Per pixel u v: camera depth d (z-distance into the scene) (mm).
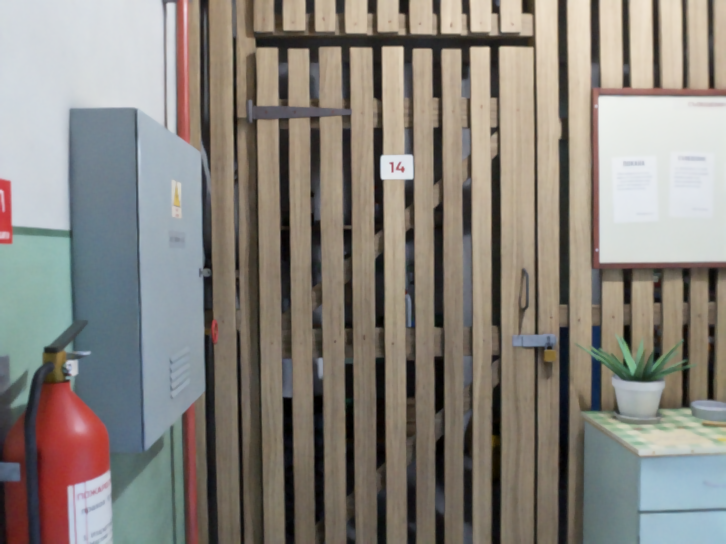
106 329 1269
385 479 2152
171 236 1497
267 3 2082
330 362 2116
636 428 1903
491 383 2133
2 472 904
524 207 2118
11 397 1019
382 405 4306
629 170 2112
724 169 2122
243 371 2136
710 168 2119
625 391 1956
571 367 2142
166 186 1458
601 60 2116
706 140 2117
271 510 2125
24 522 919
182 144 1610
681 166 2117
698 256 2128
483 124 2107
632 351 2146
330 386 2118
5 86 1008
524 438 2140
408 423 4022
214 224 2098
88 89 1351
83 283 1265
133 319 1270
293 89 2088
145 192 1299
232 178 2096
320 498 2692
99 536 967
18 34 1049
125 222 1264
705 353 2153
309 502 2128
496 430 4149
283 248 4298
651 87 2122
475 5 2100
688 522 1723
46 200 1153
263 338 2108
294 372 2114
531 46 2147
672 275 2142
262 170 2093
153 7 1831
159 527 1835
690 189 2119
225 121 2090
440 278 4432
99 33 1414
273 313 2107
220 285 2105
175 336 1524
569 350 2144
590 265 2133
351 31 2093
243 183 2118
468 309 4443
